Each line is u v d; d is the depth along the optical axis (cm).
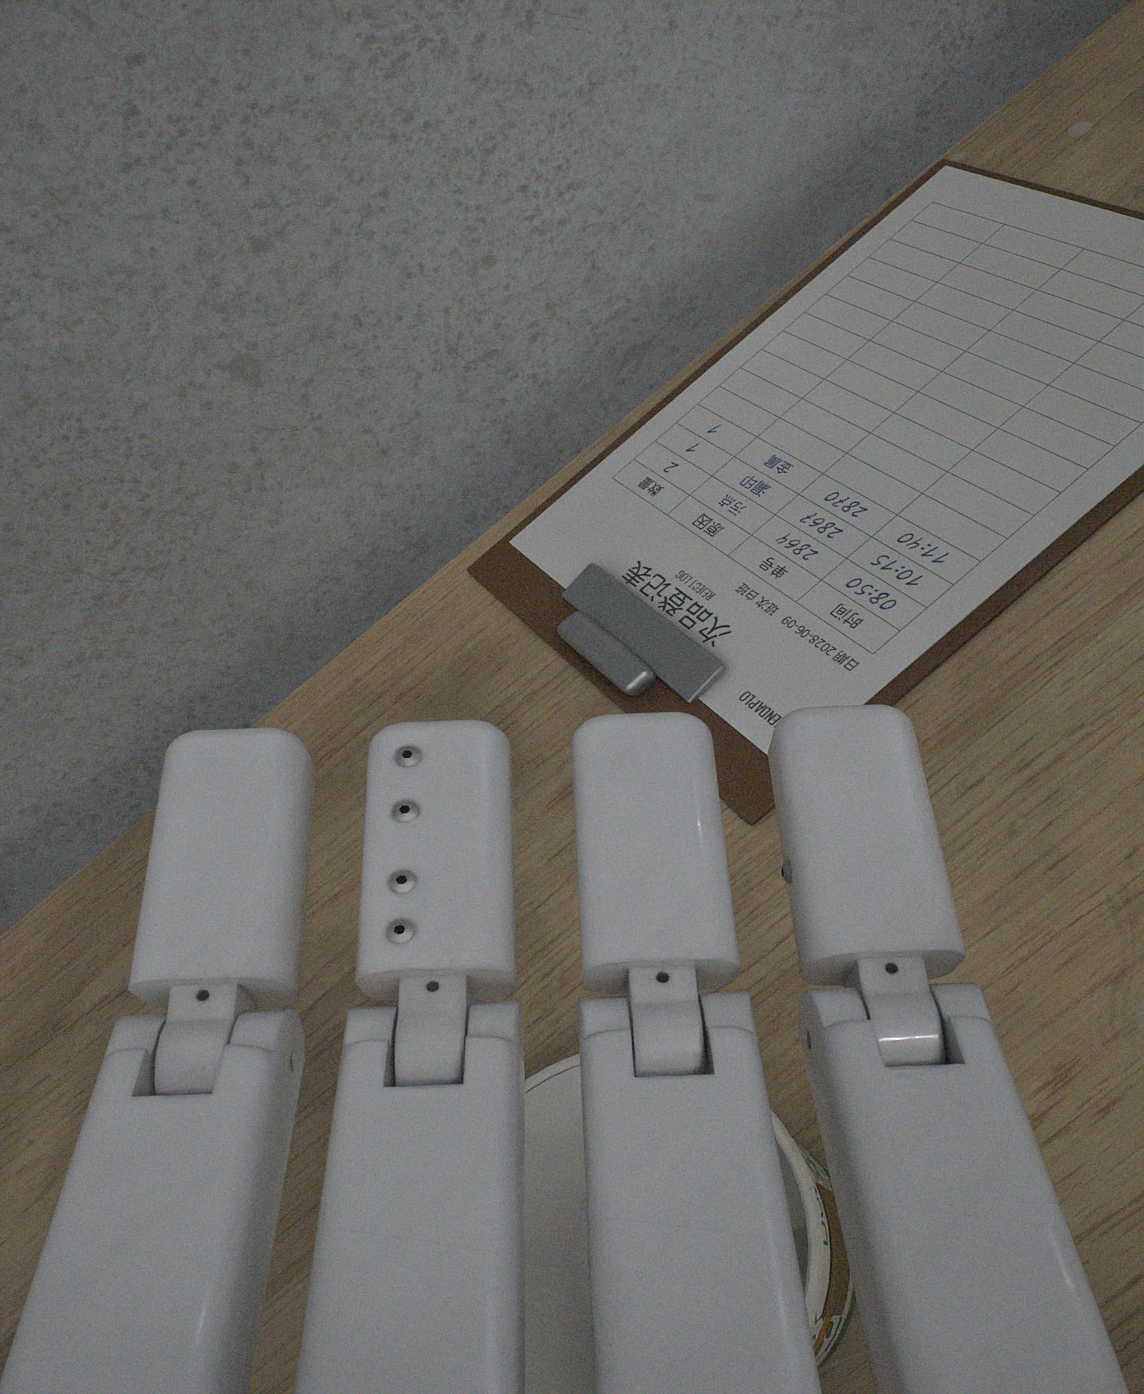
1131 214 51.6
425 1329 8.3
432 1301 8.5
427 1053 10.4
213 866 11.2
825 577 49.1
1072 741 41.2
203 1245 8.8
